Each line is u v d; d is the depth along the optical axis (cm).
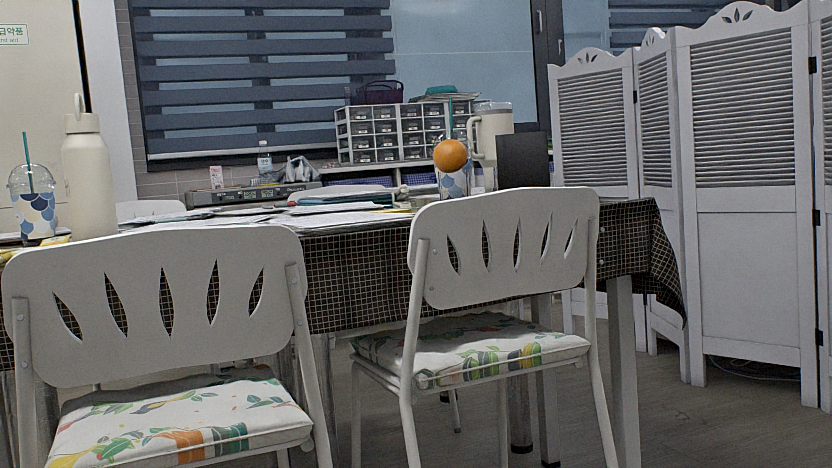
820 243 211.5
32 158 304.8
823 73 203.4
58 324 89.7
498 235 120.9
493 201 118.6
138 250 89.3
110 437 102.0
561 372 276.3
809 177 213.0
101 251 88.0
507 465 178.3
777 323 226.0
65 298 88.9
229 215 203.9
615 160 294.1
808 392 221.1
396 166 359.1
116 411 113.7
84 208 142.0
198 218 189.3
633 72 282.4
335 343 351.7
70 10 306.3
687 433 209.0
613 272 149.3
